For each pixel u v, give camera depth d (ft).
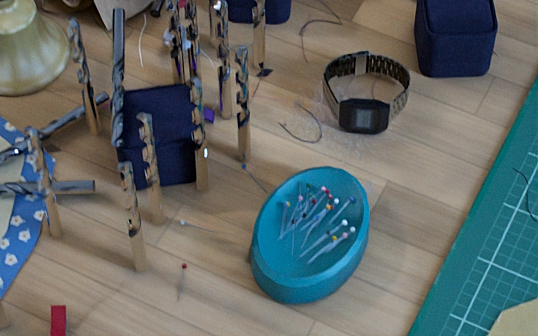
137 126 2.994
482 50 3.197
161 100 3.037
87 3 3.392
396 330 2.875
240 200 3.075
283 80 3.281
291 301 2.894
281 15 3.359
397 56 3.323
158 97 3.042
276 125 3.200
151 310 2.909
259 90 3.263
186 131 2.986
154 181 2.895
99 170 3.128
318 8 3.418
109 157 3.149
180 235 3.021
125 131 2.992
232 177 3.113
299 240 2.934
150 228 3.032
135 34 3.372
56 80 3.287
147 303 2.919
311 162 3.136
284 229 2.947
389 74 3.273
